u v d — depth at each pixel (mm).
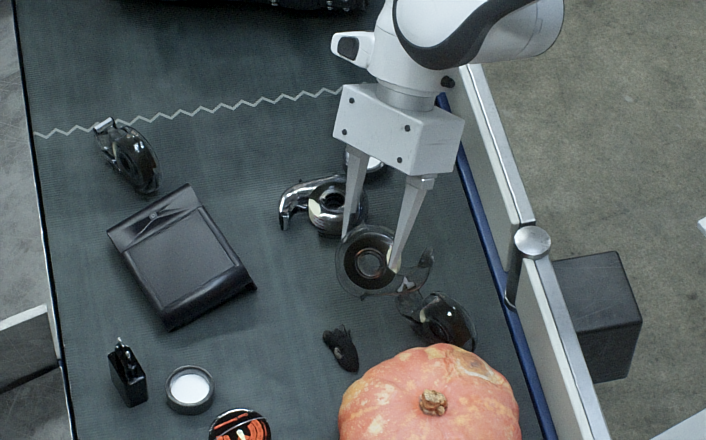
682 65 3200
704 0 3300
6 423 1854
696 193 3025
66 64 2101
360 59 1747
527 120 3112
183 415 1819
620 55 3210
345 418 1739
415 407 1719
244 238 1955
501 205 1888
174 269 1882
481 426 1709
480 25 1554
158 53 2115
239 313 1896
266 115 2061
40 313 1785
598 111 3129
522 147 3075
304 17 2155
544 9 1636
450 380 1735
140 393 1811
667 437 2722
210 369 1853
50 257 2065
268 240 1955
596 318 1915
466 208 1988
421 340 1882
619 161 3062
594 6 3282
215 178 2004
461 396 1725
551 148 3076
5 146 2051
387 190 2000
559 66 3190
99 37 2128
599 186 3028
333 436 1809
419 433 1699
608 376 1994
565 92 3153
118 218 1967
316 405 1831
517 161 3056
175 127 2047
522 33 1621
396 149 1730
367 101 1751
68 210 1972
